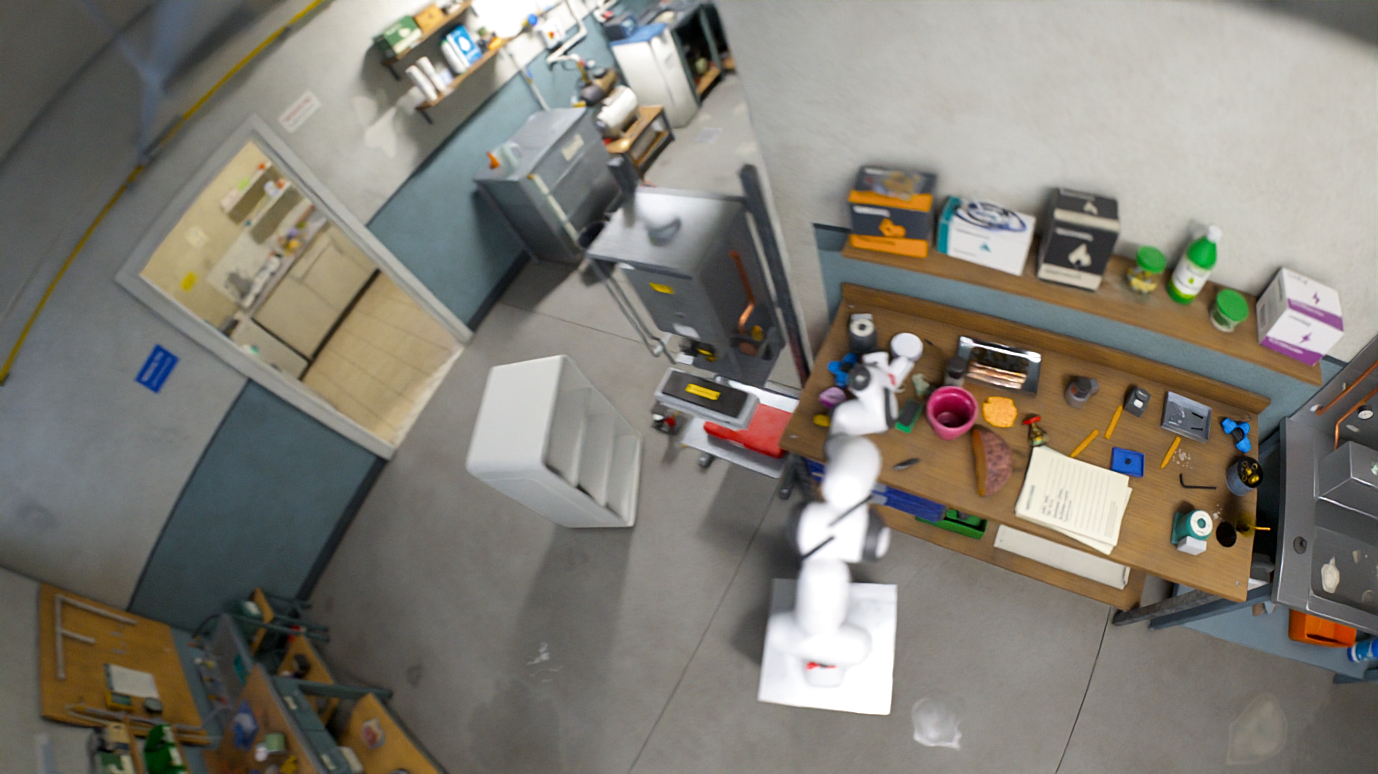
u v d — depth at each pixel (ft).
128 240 5.446
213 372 7.325
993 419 4.589
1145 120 2.460
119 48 2.401
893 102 3.491
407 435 11.428
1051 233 3.139
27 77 1.401
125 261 5.476
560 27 11.304
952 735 5.401
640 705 6.861
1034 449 4.264
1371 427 2.563
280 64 6.691
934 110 3.365
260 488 8.552
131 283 5.650
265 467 8.585
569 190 11.338
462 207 11.129
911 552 6.833
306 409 9.133
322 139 7.910
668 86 13.220
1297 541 2.791
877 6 2.880
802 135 4.222
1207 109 2.107
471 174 11.037
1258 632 3.931
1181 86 2.120
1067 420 4.337
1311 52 1.356
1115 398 4.248
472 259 11.820
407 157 9.559
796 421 5.316
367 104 8.402
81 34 1.706
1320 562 2.883
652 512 8.468
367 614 9.156
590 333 11.083
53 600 4.491
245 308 12.956
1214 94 2.003
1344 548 2.786
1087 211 2.981
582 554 8.455
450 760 7.099
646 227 4.635
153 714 4.609
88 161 2.540
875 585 4.803
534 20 10.552
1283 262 2.424
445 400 11.576
